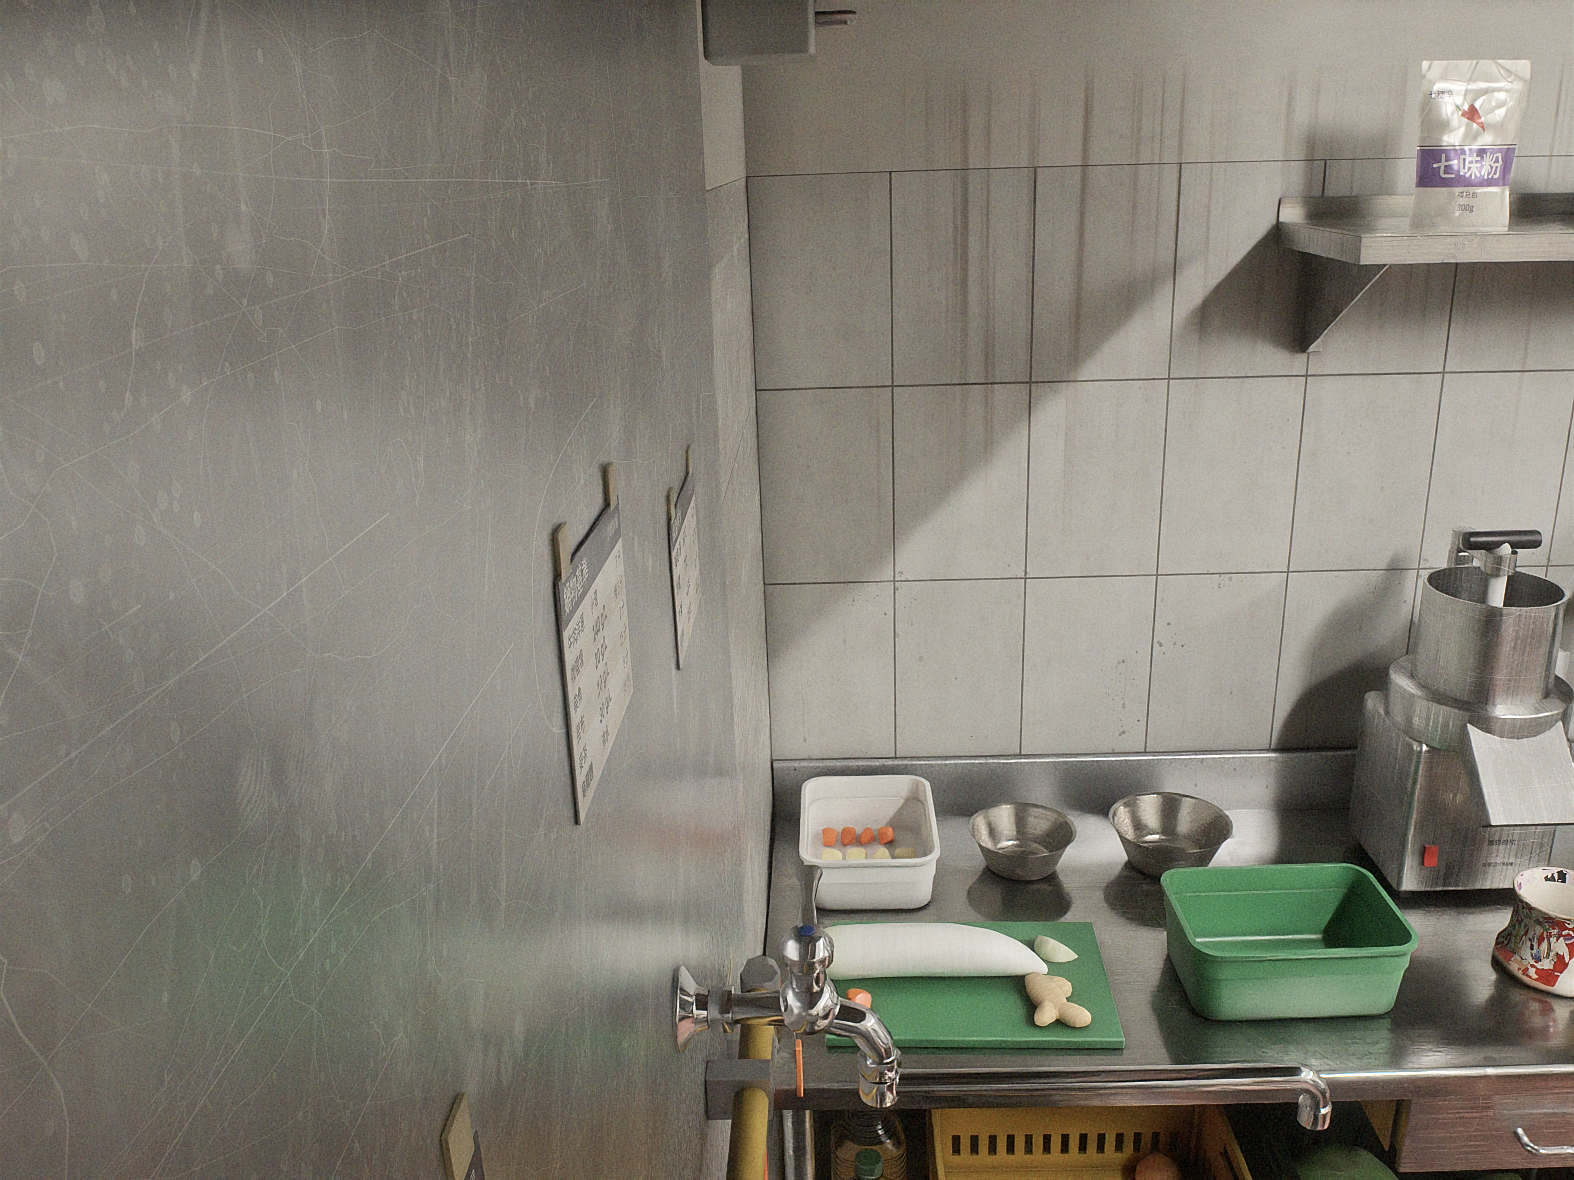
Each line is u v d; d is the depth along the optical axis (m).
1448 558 1.796
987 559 1.939
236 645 0.230
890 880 1.794
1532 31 1.667
